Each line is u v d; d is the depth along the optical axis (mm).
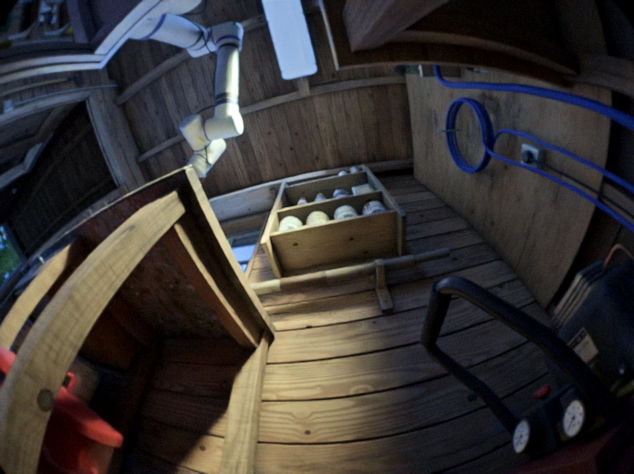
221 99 722
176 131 1566
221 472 310
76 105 1030
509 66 236
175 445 399
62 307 124
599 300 116
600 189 224
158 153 1680
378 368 543
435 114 982
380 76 1282
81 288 155
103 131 1165
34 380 60
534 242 521
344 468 339
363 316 702
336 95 1399
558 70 187
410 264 733
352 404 475
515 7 142
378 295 733
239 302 574
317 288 856
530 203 512
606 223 254
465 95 676
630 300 71
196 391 562
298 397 519
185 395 549
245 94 1408
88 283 166
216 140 875
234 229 1609
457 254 818
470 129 737
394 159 1657
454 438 325
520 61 222
